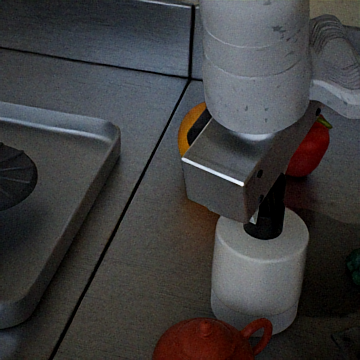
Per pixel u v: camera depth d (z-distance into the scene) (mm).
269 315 716
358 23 1015
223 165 587
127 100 1046
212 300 749
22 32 1120
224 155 593
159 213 869
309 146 881
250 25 514
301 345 731
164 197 891
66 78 1084
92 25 1088
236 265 694
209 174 589
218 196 603
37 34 1116
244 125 580
